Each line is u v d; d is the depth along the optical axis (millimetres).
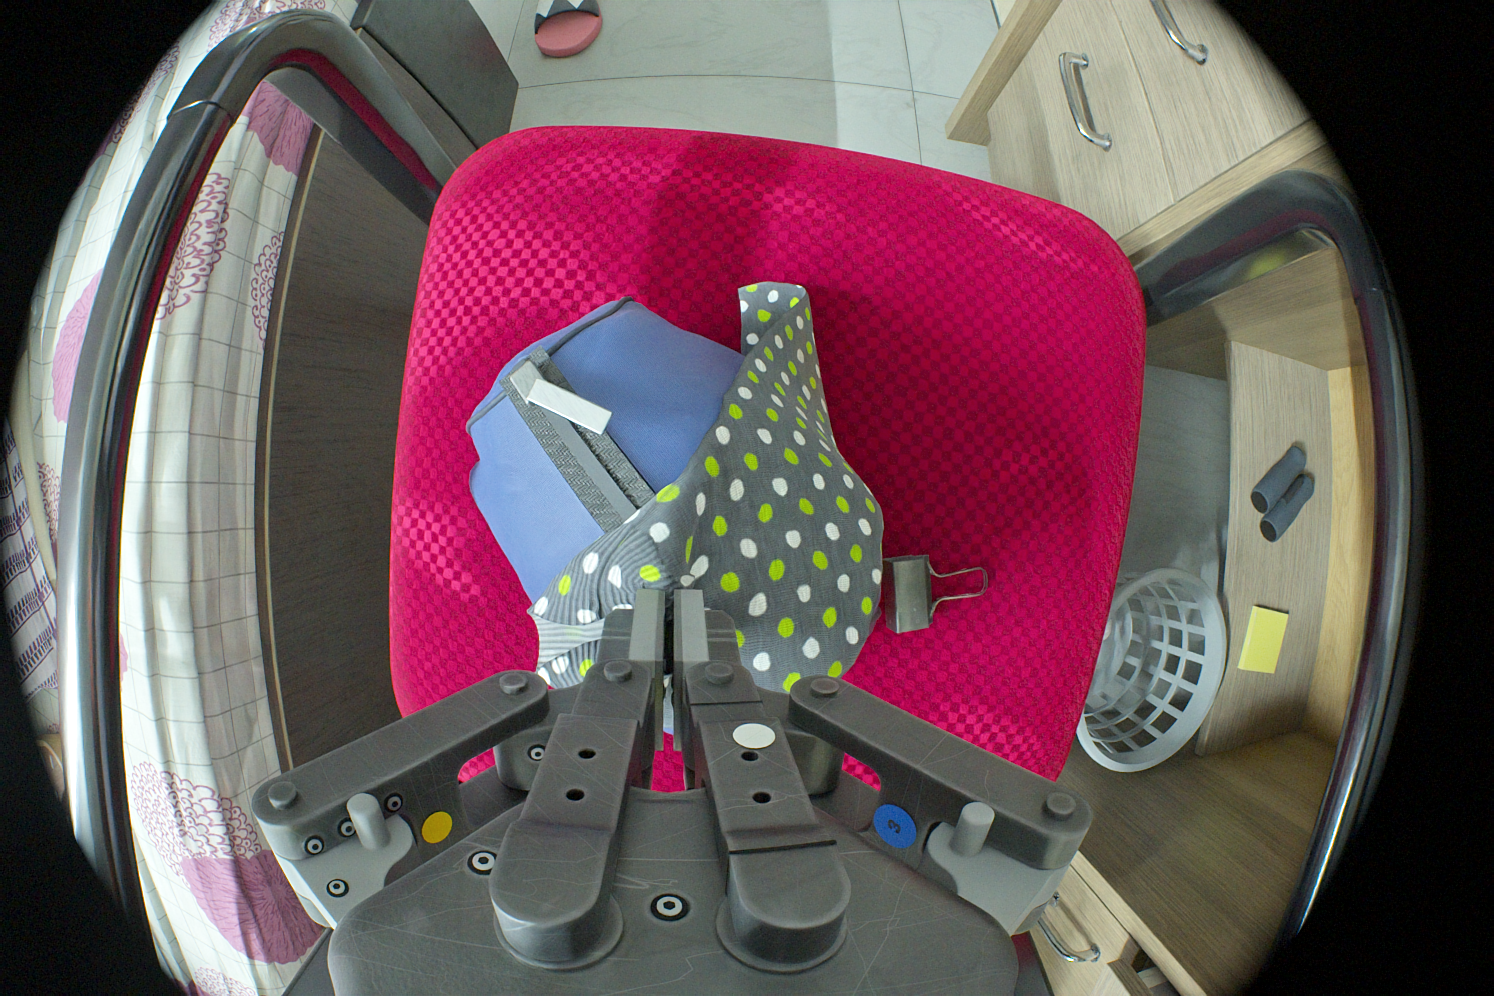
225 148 308
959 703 301
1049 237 297
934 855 81
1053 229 299
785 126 766
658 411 187
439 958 53
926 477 299
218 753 348
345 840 74
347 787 77
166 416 315
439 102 564
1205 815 440
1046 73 480
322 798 73
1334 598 538
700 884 70
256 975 327
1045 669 300
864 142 763
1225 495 764
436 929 58
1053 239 297
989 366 295
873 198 298
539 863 62
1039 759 308
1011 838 78
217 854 326
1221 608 582
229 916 323
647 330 204
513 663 307
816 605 188
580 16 744
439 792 89
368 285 515
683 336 215
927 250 294
